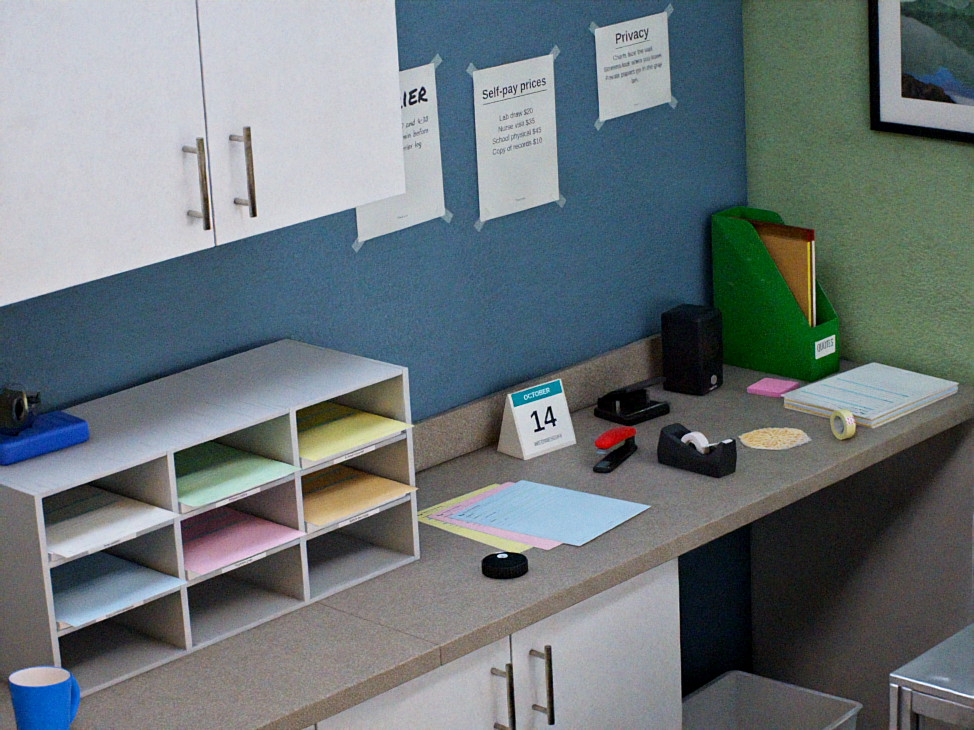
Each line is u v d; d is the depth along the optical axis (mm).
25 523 3486
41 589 3499
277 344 4128
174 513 3630
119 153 3464
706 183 4975
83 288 3871
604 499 4270
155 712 3514
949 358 4813
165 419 3761
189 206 3574
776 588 5262
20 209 3354
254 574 3954
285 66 3664
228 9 3565
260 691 3570
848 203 4899
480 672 3833
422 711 3750
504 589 3905
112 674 3633
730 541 5237
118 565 3733
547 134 4599
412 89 4324
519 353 4648
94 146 3429
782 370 4909
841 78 4834
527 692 3924
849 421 4492
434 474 4455
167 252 3559
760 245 4871
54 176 3387
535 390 4536
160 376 4017
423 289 4431
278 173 3690
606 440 4407
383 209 4320
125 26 3433
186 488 3723
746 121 5034
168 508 3651
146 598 3599
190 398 3859
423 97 4347
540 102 4571
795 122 4944
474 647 3760
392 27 3811
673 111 4862
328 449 3855
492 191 4516
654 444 4551
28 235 3371
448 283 4476
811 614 5208
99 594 3621
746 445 4511
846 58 4813
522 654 3900
